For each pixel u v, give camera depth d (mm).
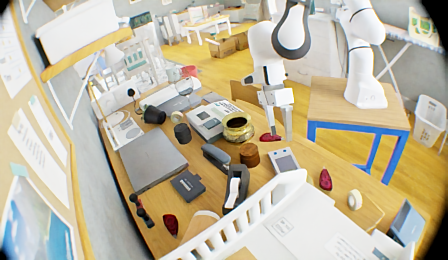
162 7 5860
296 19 449
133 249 460
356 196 462
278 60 581
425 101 1422
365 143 1564
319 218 314
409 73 1528
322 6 2073
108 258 282
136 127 1039
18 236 97
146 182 722
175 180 710
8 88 179
